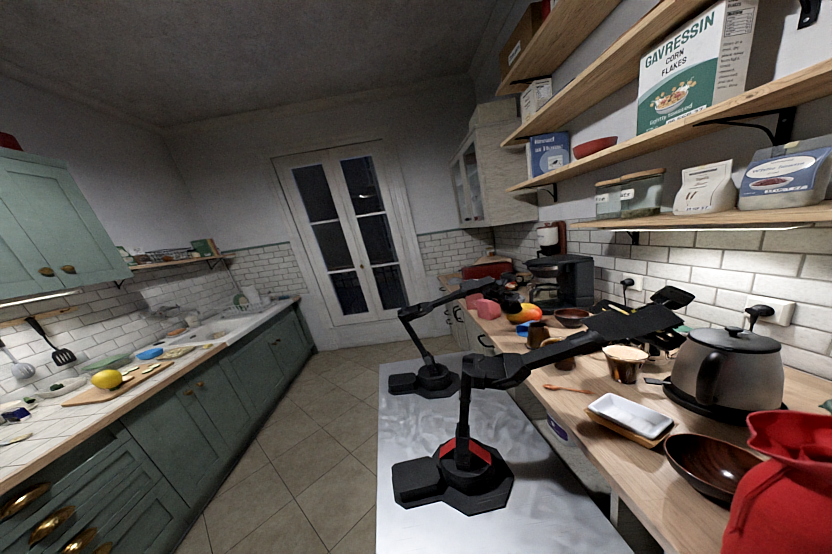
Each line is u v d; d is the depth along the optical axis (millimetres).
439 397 977
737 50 542
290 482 1343
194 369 1336
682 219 616
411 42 1605
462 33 1594
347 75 1832
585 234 1261
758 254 663
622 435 537
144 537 971
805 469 226
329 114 2166
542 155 1218
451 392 992
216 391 1444
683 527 376
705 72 573
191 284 2135
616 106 945
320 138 2207
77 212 1220
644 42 657
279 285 2678
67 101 1583
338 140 2224
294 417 1854
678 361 591
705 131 662
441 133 2211
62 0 1068
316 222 2499
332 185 2382
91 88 1586
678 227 662
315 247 2576
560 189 1366
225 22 1278
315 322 2824
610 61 723
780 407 512
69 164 1514
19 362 1143
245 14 1252
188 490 1160
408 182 2343
